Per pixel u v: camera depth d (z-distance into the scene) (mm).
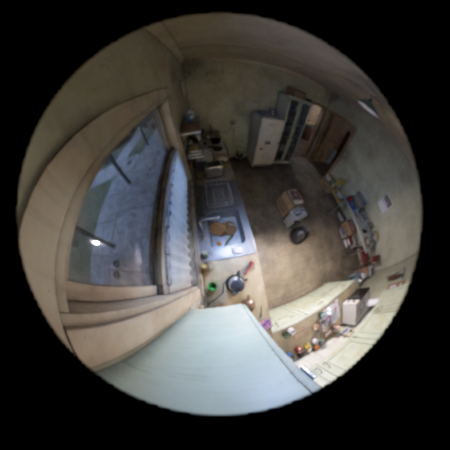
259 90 1612
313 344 518
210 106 1947
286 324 827
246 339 190
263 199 2588
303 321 751
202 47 423
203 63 1008
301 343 591
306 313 868
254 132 2293
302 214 1872
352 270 1545
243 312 408
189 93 1594
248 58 841
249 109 2066
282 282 1747
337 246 1917
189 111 1082
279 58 530
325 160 3303
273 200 2569
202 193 1596
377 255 934
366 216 1427
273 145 2387
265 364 81
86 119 83
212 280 1078
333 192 2121
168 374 58
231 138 2775
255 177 2919
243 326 273
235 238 1457
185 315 436
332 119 1721
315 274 1721
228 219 1583
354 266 1576
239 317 359
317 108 2818
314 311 815
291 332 671
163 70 374
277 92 1599
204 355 136
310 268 1797
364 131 853
